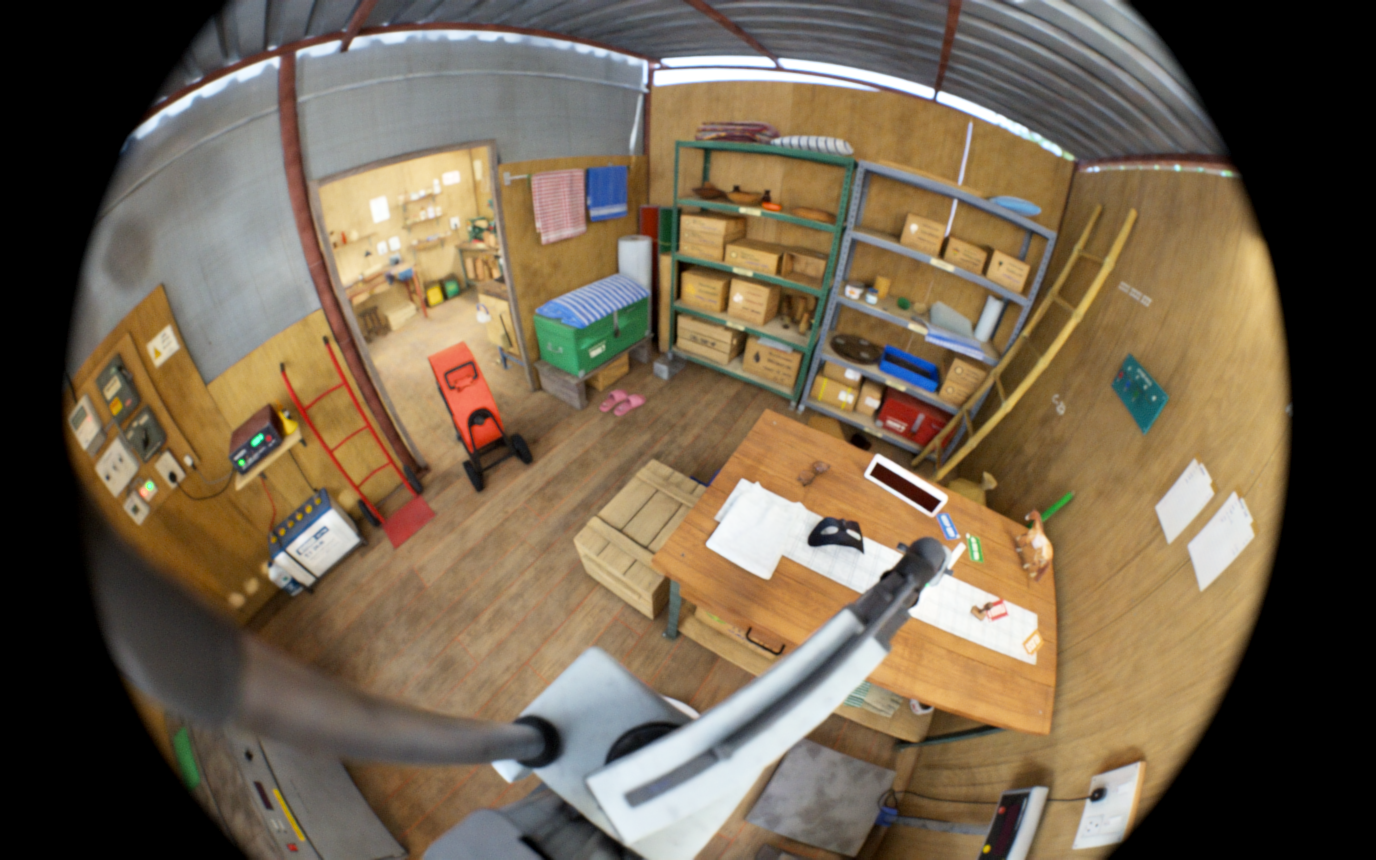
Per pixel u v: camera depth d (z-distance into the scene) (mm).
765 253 2131
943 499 877
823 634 378
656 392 2707
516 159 1694
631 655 1290
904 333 2223
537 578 1532
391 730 115
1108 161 514
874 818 625
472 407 1678
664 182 2617
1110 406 667
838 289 1955
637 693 437
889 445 2334
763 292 2346
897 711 909
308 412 1194
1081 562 611
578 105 1801
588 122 1948
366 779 579
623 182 2215
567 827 241
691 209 2645
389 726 116
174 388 450
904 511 953
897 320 1833
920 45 736
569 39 1306
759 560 833
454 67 1032
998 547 815
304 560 1134
